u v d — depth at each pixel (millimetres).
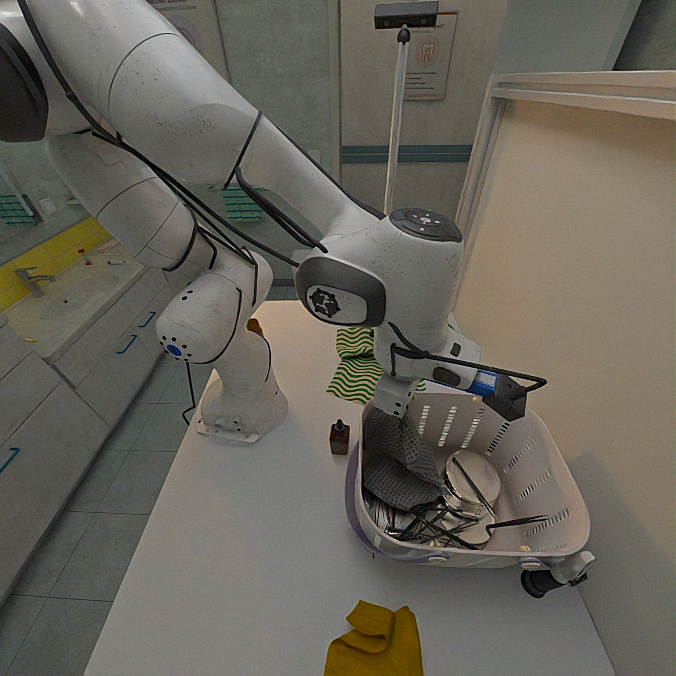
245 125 286
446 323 329
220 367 539
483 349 792
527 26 1347
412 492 523
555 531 410
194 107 249
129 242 405
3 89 249
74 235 1808
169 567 494
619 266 394
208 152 278
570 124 475
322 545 516
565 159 488
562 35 1139
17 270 1426
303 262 313
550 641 418
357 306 297
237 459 638
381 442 576
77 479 1311
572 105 421
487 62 2663
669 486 331
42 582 1111
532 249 581
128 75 233
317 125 1882
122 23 225
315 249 315
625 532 384
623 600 384
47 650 970
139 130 256
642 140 358
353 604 456
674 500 325
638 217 366
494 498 513
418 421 559
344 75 2759
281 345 908
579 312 464
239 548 514
